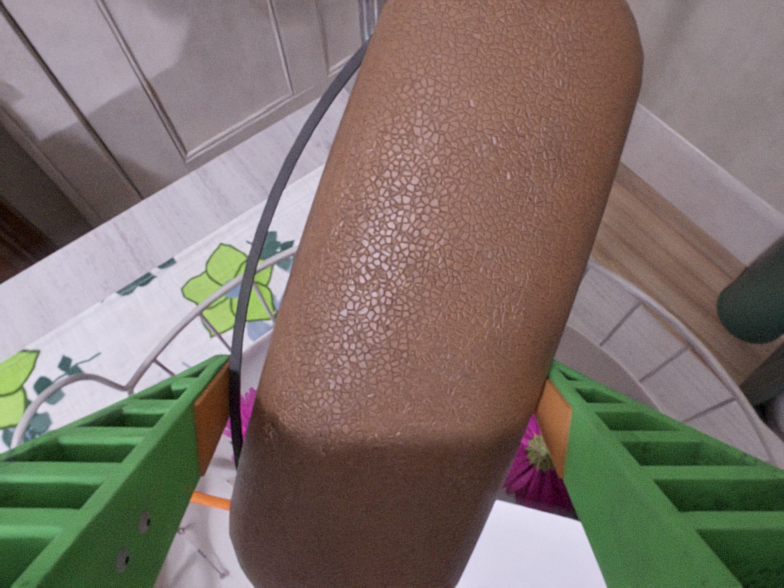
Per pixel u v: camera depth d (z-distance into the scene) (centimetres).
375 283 11.6
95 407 47.8
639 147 147.4
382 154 11.5
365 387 11.9
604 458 10.0
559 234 11.7
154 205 56.0
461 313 11.6
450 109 11.3
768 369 119.3
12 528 7.6
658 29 124.5
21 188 105.7
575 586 33.5
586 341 44.4
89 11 90.9
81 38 93.1
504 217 11.4
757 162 124.4
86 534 7.5
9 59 86.7
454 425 12.0
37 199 109.5
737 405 47.0
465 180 11.4
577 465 11.4
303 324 12.1
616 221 148.2
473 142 11.3
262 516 12.6
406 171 11.4
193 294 51.9
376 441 12.0
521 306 11.7
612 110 11.6
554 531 29.9
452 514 12.4
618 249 144.8
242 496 12.9
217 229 54.8
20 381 48.9
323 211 12.1
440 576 12.8
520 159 11.3
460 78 11.2
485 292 11.6
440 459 12.1
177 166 126.5
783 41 105.3
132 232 54.8
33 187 107.1
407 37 11.4
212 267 53.0
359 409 11.9
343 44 134.2
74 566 7.2
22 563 7.8
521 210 11.4
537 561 32.4
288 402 12.2
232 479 44.6
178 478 10.8
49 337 50.5
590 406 11.7
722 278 141.0
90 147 106.9
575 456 11.5
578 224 11.8
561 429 12.1
